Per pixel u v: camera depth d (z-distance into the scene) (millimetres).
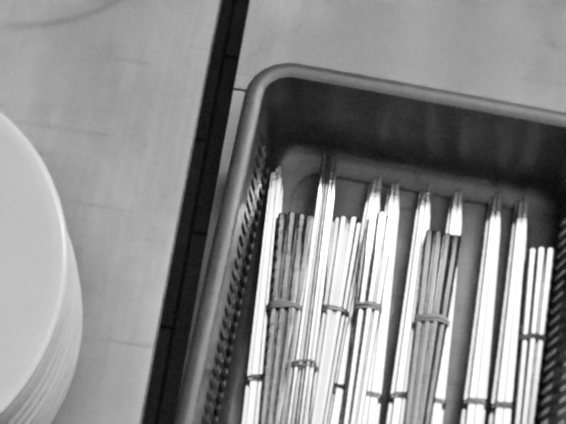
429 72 1069
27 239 658
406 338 963
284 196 1019
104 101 800
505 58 1077
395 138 1005
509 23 1090
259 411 932
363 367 934
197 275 1357
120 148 788
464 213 1022
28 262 654
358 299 954
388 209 1004
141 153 788
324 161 1011
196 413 868
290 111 999
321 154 1032
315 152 1033
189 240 1372
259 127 960
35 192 664
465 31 1085
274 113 992
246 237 961
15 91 800
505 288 990
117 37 817
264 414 926
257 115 953
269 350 944
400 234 1013
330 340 953
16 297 648
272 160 1024
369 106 979
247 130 947
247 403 947
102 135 791
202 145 1414
